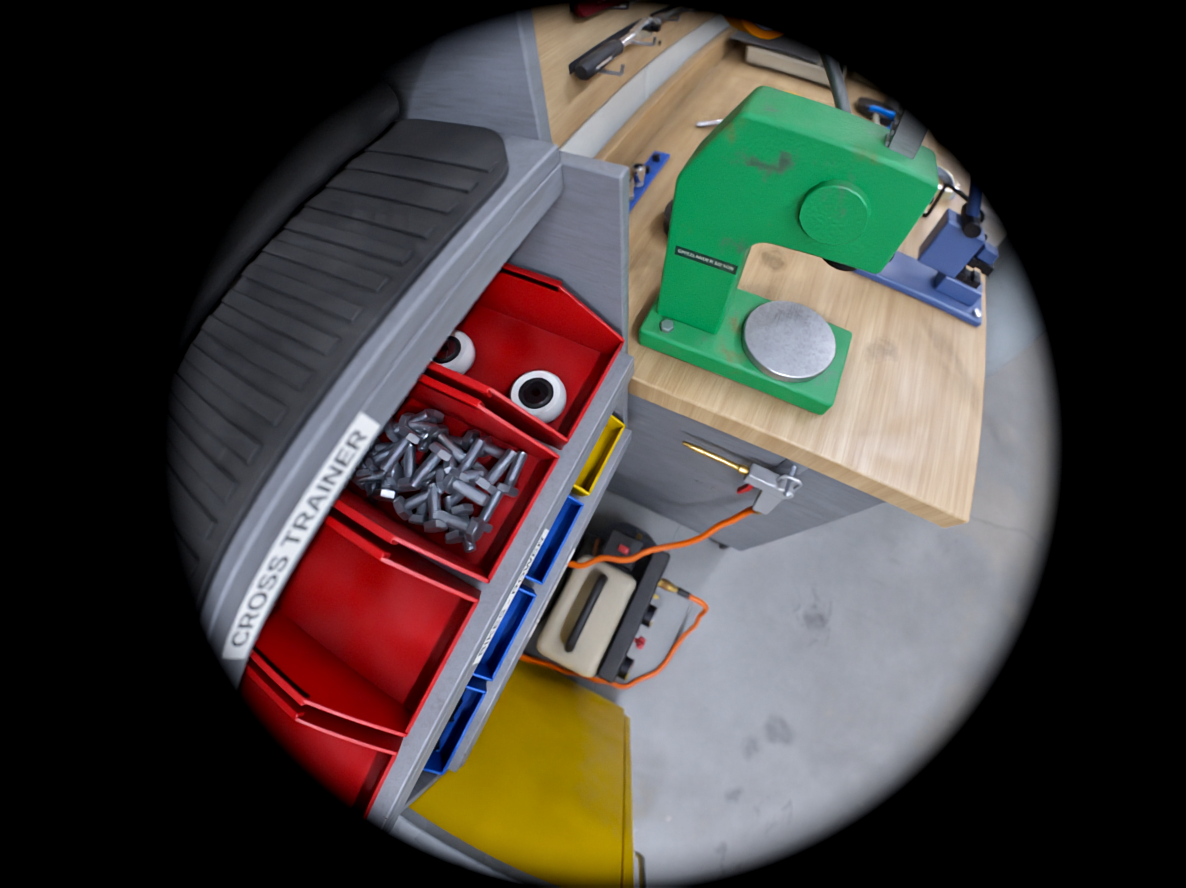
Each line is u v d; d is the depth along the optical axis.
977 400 0.429
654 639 1.162
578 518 0.498
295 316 0.159
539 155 0.197
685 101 0.662
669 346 0.442
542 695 0.853
